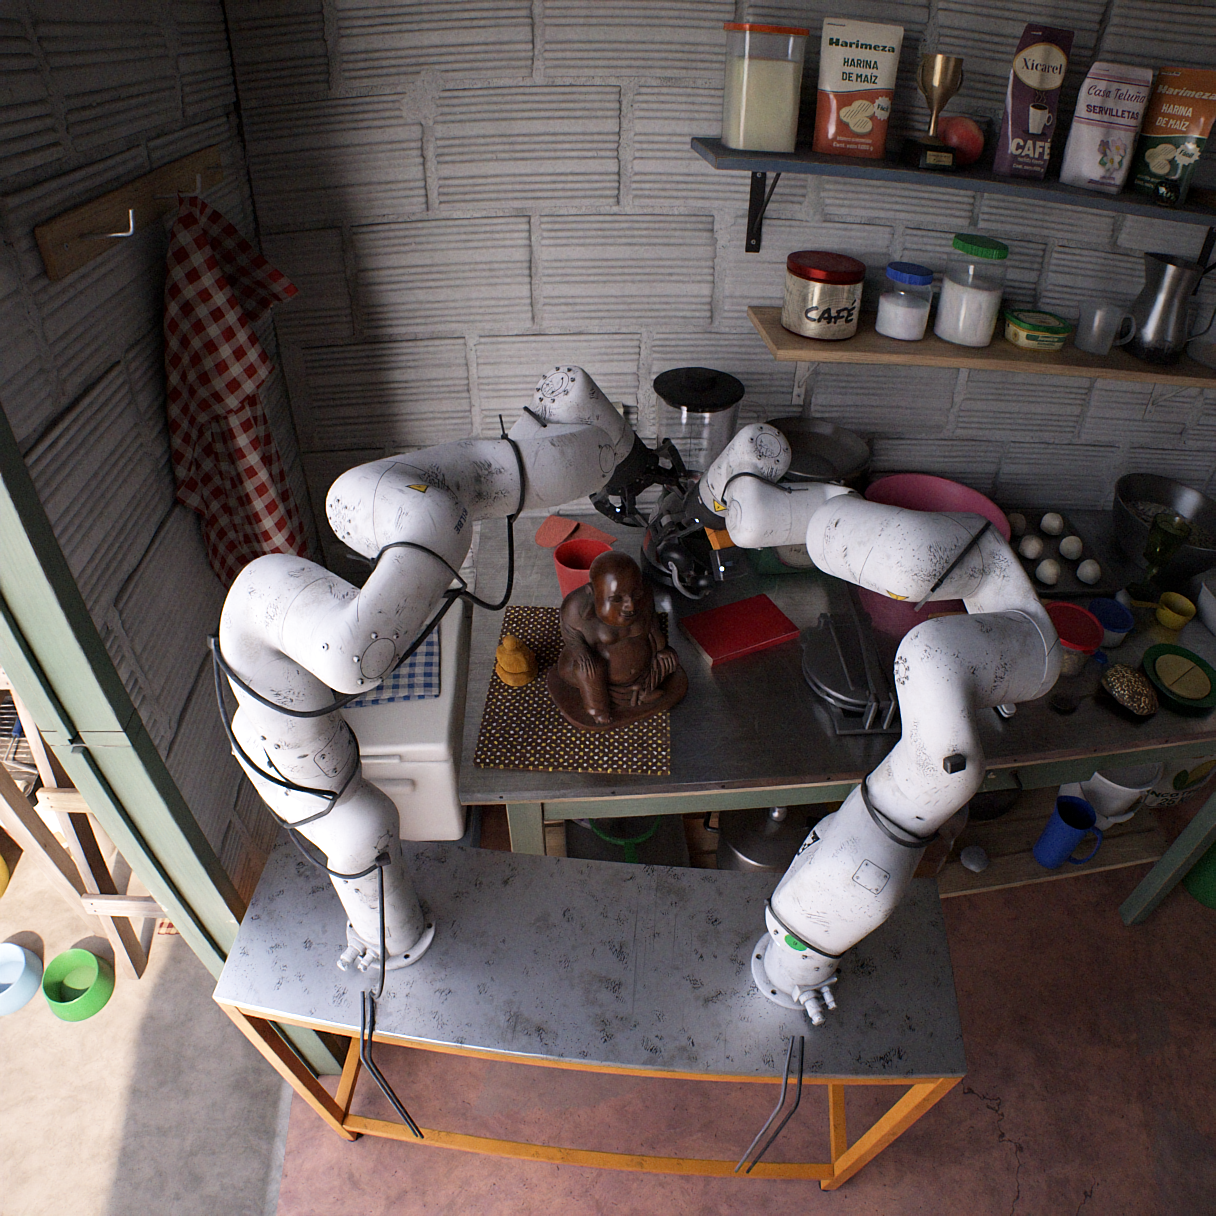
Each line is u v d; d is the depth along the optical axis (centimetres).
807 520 94.2
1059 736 120.7
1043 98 106.3
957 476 167.6
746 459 94.8
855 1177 139.0
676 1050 93.7
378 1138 144.9
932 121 107.1
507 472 81.0
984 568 71.1
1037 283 140.1
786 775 115.8
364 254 130.2
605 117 118.7
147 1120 142.6
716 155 105.0
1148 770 164.2
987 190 107.7
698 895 111.5
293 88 110.7
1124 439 163.0
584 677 117.0
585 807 124.6
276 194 121.6
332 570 173.0
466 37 108.7
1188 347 142.8
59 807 141.5
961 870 168.7
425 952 103.6
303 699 71.9
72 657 75.3
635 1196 137.7
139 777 87.9
